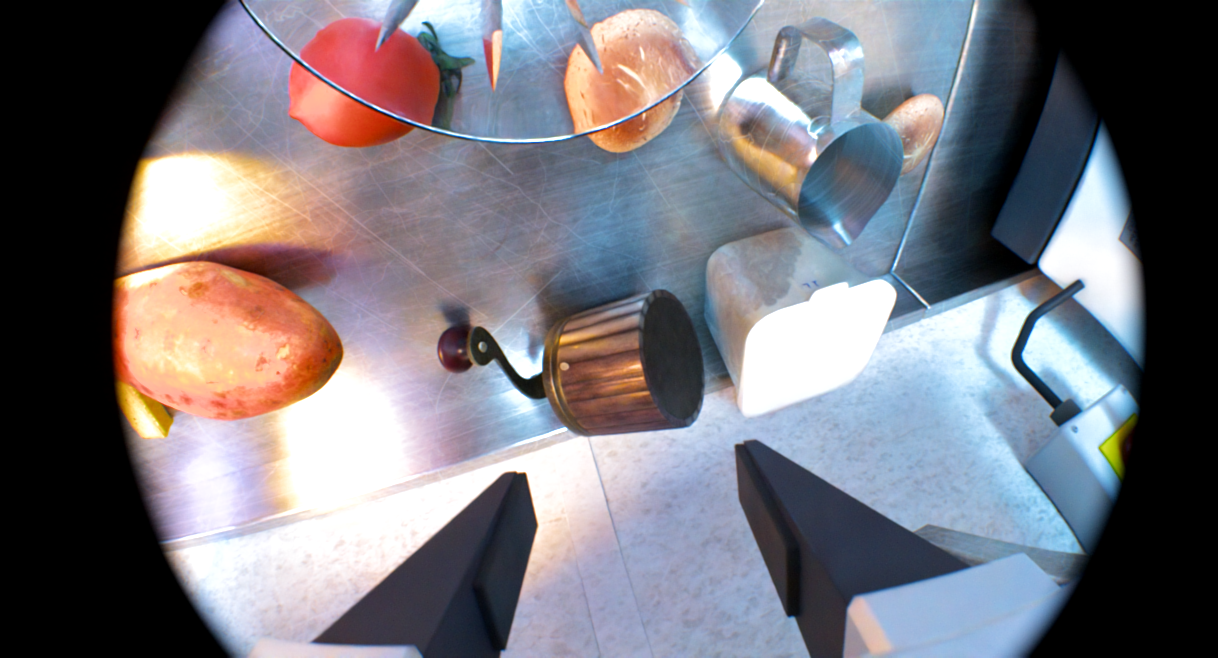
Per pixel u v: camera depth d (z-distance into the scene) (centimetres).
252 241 25.3
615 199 31.5
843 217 28.3
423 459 37.6
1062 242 37.8
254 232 25.0
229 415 22.3
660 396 29.1
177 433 32.7
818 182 30.7
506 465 39.0
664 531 33.9
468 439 38.6
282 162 23.0
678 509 34.9
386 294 31.0
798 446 37.5
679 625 29.3
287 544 35.2
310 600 31.9
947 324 44.6
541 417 39.5
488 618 6.4
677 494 35.7
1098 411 29.0
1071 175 34.8
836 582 5.0
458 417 40.3
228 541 35.4
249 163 22.4
